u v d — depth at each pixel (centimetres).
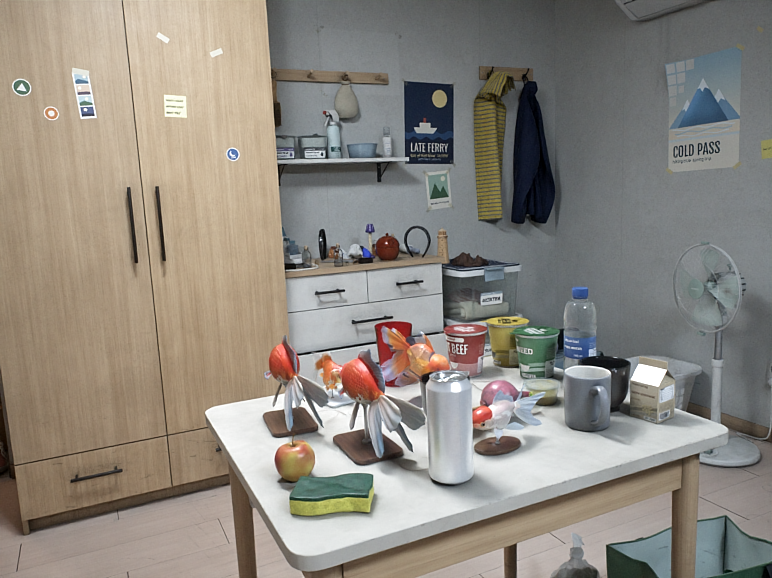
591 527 212.4
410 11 324.6
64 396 222.0
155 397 235.3
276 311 251.5
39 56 206.5
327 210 318.2
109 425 229.6
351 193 322.7
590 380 107.0
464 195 352.0
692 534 111.1
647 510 221.8
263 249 246.2
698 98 287.2
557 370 145.1
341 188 320.0
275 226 247.1
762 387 274.8
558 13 361.1
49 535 223.0
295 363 111.5
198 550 209.0
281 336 253.7
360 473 90.8
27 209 210.2
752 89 264.9
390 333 127.2
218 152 234.4
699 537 160.9
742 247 276.0
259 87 238.0
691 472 109.2
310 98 307.4
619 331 344.9
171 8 221.7
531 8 356.0
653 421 111.6
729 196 279.0
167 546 212.3
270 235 246.7
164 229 229.5
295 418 119.2
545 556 197.1
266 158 242.4
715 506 222.7
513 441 104.6
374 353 285.2
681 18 291.1
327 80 308.4
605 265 348.9
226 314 243.0
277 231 247.7
